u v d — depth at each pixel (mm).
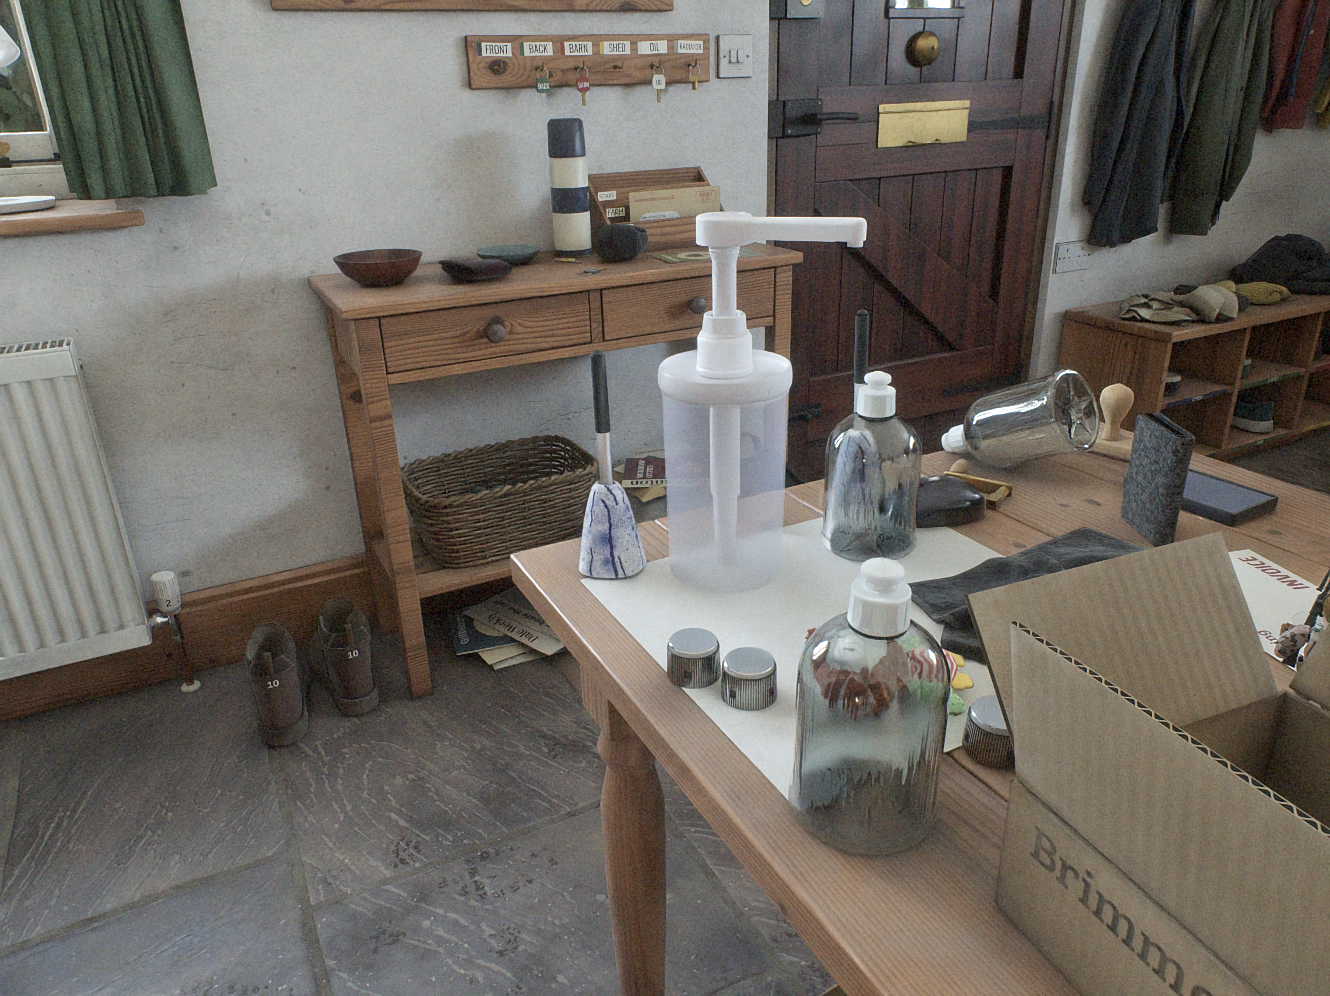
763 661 633
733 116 2225
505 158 2021
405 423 2114
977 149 2617
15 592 1769
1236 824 323
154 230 1776
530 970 1348
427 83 1903
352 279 1779
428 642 2157
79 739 1869
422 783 1718
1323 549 818
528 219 2087
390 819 1636
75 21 1553
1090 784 392
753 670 624
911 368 2775
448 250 2031
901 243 2610
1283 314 2800
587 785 1699
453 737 1837
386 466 1761
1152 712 347
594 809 1645
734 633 718
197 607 2026
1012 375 2970
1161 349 2654
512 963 1360
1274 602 737
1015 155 2685
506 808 1652
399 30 1849
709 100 2185
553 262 1979
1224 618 506
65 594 1812
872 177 2493
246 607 2071
